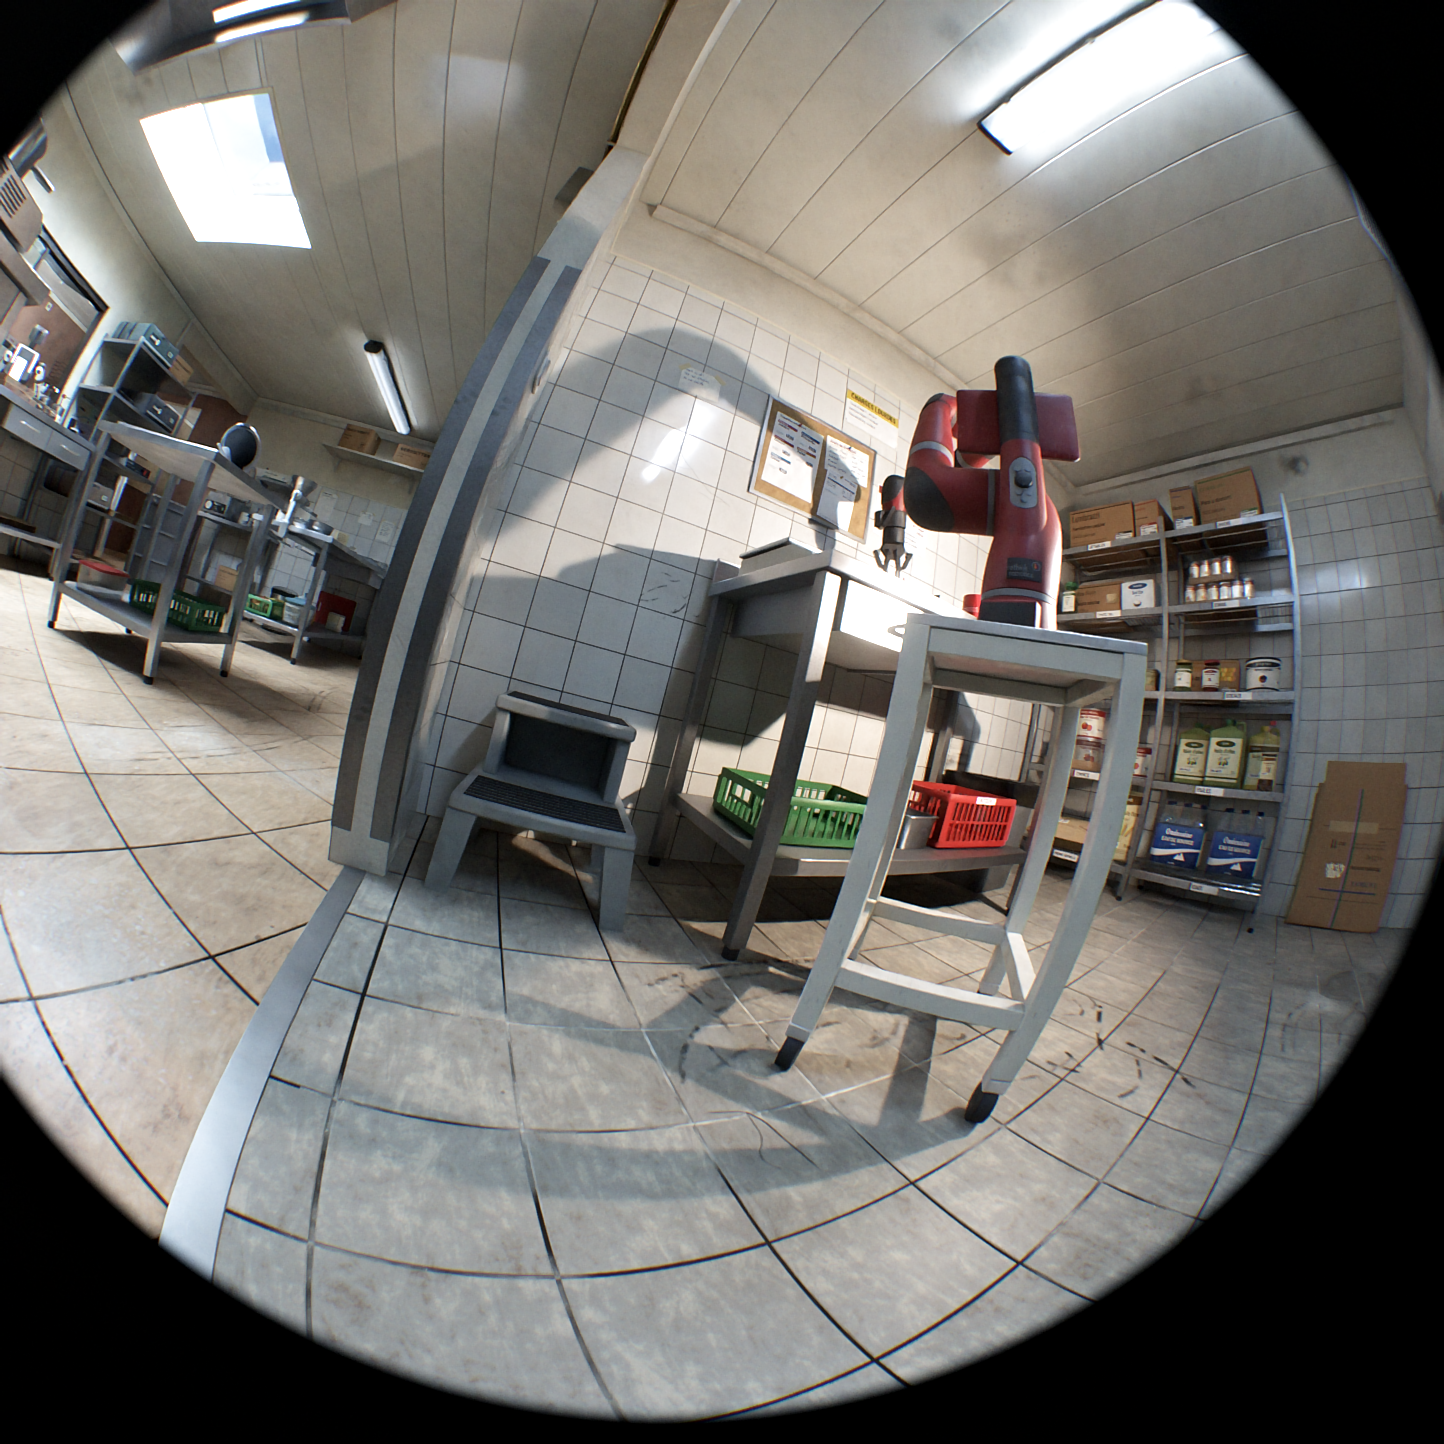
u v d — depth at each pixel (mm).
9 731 315
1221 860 926
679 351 1542
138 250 1268
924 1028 599
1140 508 1686
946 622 576
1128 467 2010
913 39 557
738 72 870
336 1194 126
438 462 874
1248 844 820
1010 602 631
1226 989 377
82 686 716
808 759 1605
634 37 769
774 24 651
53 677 620
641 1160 297
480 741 1264
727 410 1586
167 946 293
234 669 1840
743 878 884
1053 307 1357
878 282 1664
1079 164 697
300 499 2668
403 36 644
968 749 1906
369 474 4395
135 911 299
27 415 758
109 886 295
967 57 539
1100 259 1005
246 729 1200
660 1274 135
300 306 2374
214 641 1499
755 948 909
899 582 995
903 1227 168
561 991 616
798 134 1075
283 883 592
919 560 1846
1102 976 681
